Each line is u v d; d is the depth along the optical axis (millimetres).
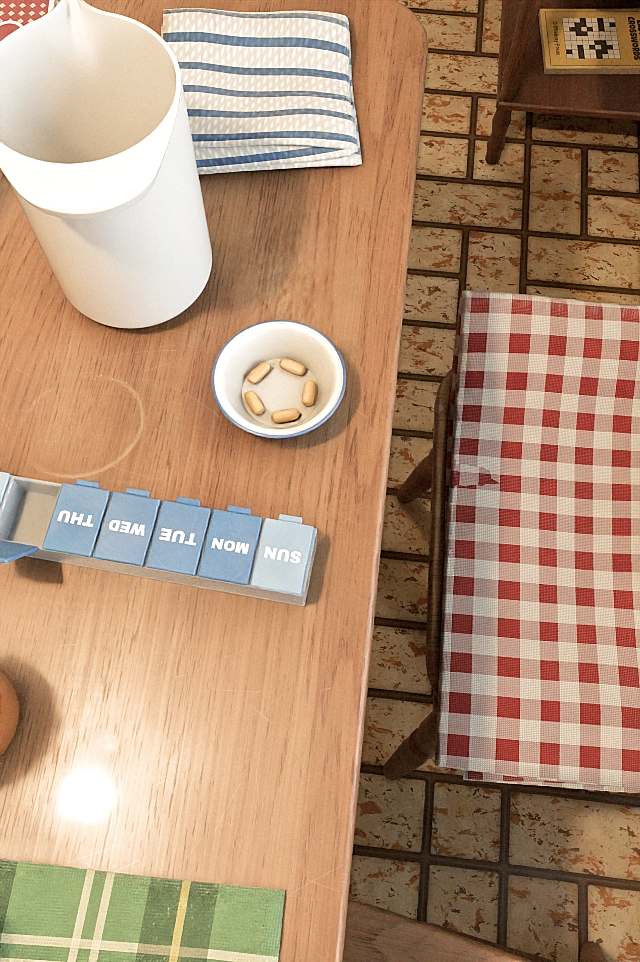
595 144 1631
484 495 872
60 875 474
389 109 683
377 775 1209
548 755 778
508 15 1548
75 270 537
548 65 1488
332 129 654
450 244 1547
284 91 674
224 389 563
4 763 500
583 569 845
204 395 589
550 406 896
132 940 462
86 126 560
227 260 630
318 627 529
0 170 661
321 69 683
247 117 659
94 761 500
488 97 1675
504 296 915
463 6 1765
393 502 1362
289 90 674
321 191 653
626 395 891
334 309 614
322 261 630
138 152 453
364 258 631
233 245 635
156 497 561
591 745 779
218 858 480
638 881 1160
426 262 1532
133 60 514
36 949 461
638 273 1522
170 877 477
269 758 500
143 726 507
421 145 1631
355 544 549
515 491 874
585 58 1493
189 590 538
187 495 561
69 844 483
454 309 1496
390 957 730
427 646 830
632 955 1127
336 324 610
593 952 1047
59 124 548
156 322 590
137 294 556
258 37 683
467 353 905
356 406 585
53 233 508
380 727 1234
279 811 489
